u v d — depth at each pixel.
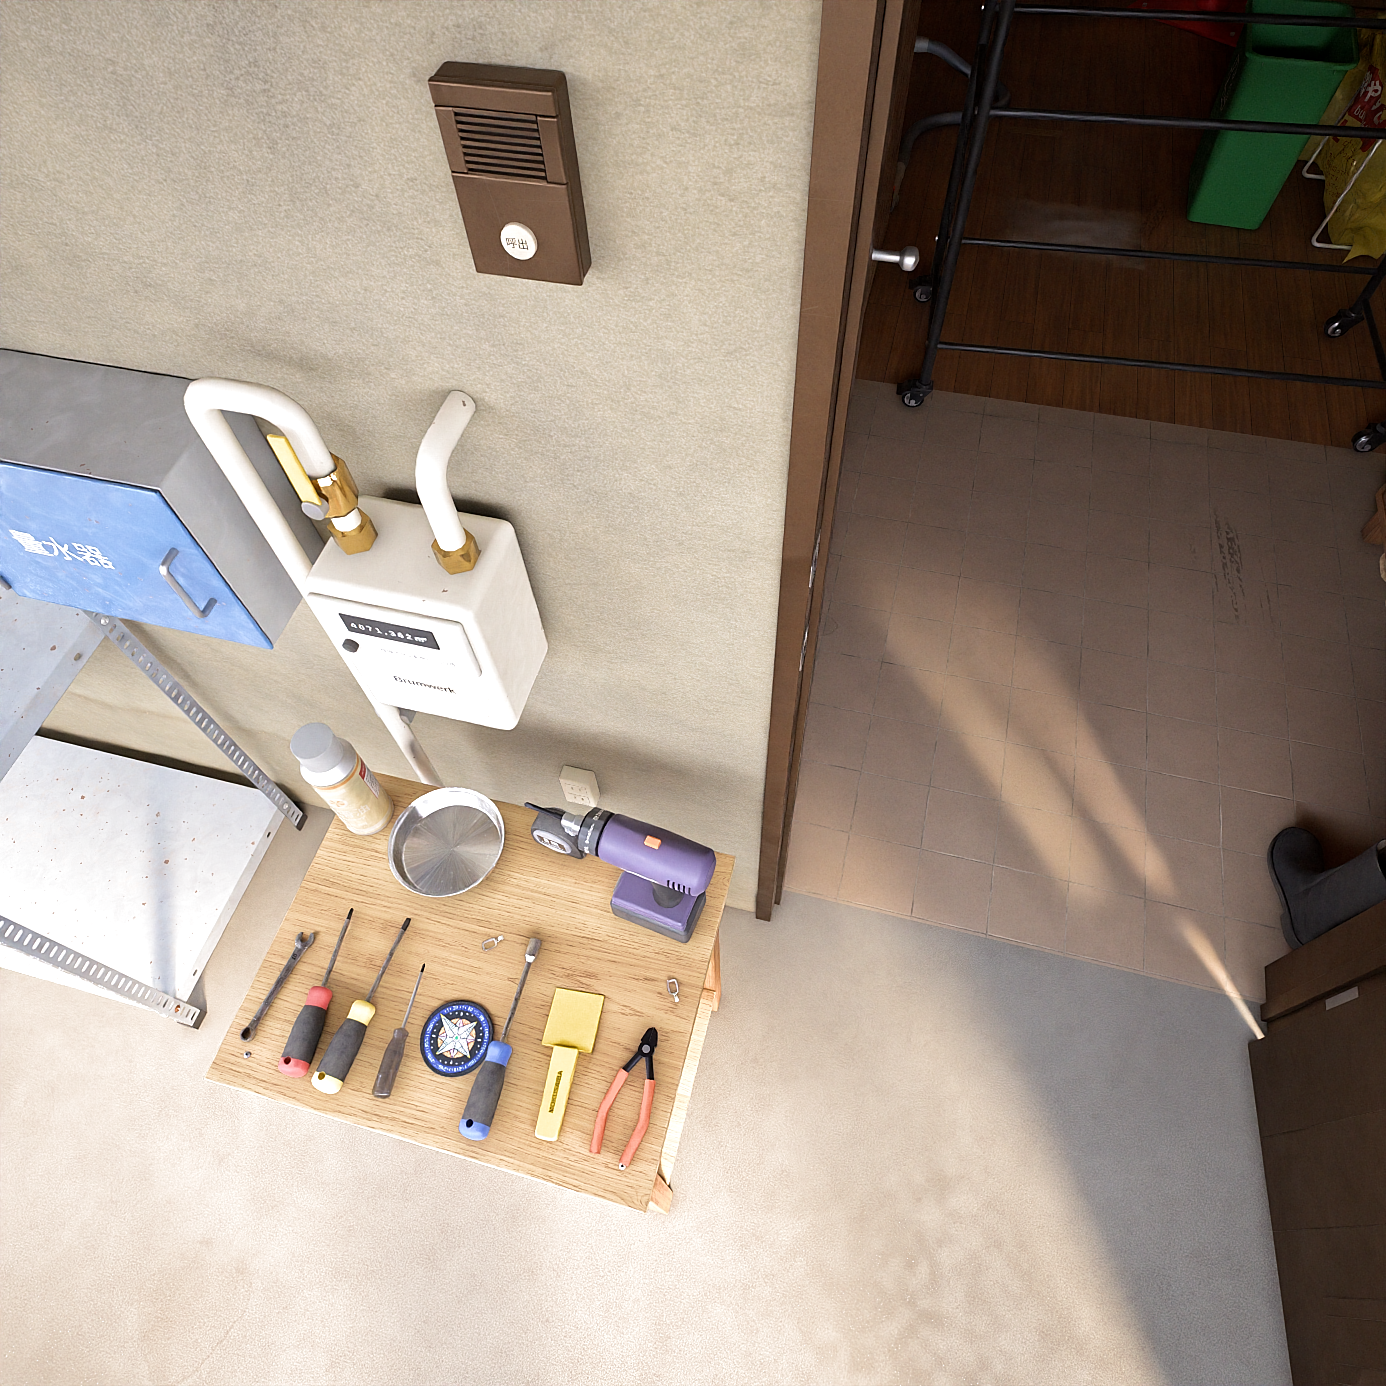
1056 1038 1.732
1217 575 2.282
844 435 0.816
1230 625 2.203
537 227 0.657
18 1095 1.751
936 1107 1.679
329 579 0.918
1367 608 2.213
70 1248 1.614
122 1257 1.604
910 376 2.702
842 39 0.524
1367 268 2.541
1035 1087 1.690
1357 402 2.576
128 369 0.952
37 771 1.985
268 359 0.885
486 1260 1.581
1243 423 2.551
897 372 2.714
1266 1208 1.576
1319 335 2.727
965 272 2.948
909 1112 1.676
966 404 2.632
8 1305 1.573
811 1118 1.677
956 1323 1.509
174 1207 1.641
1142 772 2.011
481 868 1.219
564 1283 1.559
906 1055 1.727
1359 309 2.628
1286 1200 1.519
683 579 1.007
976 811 1.978
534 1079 1.091
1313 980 1.588
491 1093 1.058
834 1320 1.517
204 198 0.746
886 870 1.917
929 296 2.841
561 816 1.056
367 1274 1.577
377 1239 1.603
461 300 0.766
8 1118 1.730
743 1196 1.616
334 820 1.278
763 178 0.615
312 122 0.666
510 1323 1.532
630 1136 1.055
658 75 0.578
